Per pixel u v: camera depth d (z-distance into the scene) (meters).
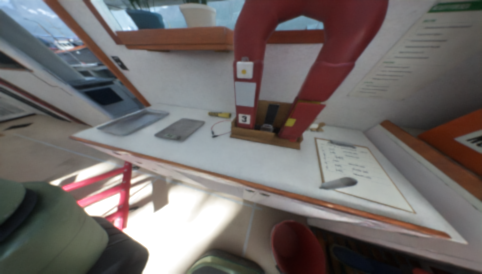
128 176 1.025
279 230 0.797
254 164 0.393
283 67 0.438
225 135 0.532
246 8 0.201
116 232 0.108
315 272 0.541
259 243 0.744
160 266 0.659
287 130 0.428
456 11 0.253
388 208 0.284
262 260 0.683
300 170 0.375
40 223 0.050
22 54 0.834
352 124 0.571
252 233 0.785
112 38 0.514
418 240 0.314
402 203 0.290
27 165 1.233
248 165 0.389
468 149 0.316
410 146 0.391
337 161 0.402
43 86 1.056
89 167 1.221
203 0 0.300
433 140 0.390
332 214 0.394
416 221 0.262
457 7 0.249
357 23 0.179
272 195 0.367
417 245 0.313
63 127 1.864
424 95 0.396
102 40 0.542
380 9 0.166
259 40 0.233
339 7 0.174
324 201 0.280
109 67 0.631
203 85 0.609
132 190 1.022
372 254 0.706
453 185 0.286
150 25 0.361
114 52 0.581
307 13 0.195
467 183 0.269
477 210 0.248
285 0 0.181
